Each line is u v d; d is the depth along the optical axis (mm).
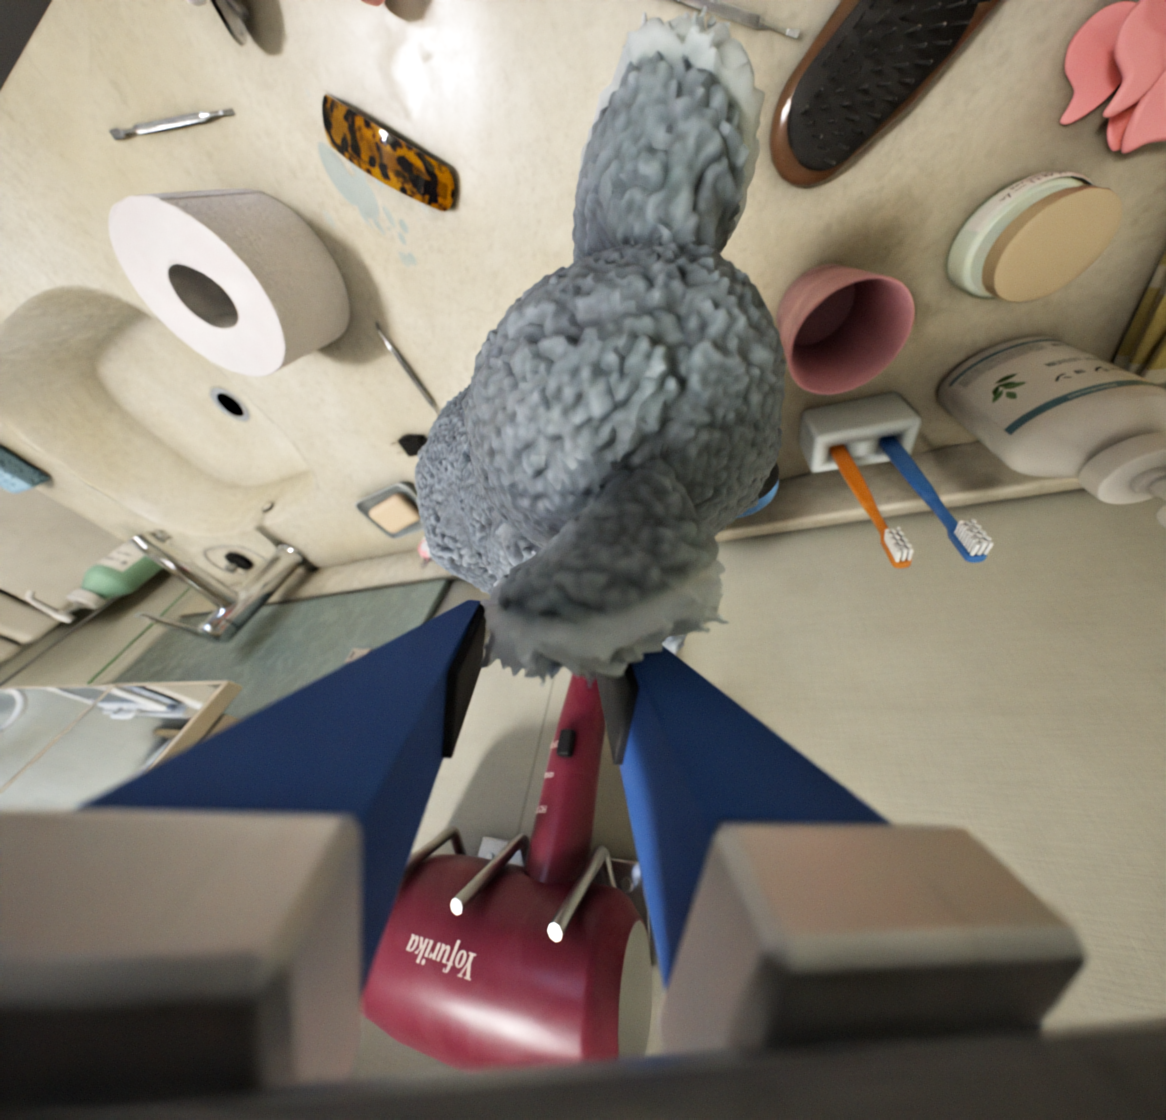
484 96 247
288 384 430
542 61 233
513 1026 150
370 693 54
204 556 743
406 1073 215
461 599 509
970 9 188
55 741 333
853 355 280
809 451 347
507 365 79
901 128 231
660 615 62
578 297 73
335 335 363
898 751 235
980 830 200
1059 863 184
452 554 183
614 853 251
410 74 245
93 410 620
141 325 538
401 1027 168
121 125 286
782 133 229
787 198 260
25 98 283
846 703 263
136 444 666
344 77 250
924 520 339
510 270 316
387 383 410
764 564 369
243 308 285
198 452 715
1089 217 210
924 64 202
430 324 358
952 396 311
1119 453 213
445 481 176
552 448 79
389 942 183
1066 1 193
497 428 85
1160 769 193
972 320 293
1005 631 258
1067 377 248
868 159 242
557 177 270
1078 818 191
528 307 78
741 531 391
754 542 393
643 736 65
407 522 537
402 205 295
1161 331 260
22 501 817
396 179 270
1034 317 286
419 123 261
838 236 270
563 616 66
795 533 382
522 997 153
